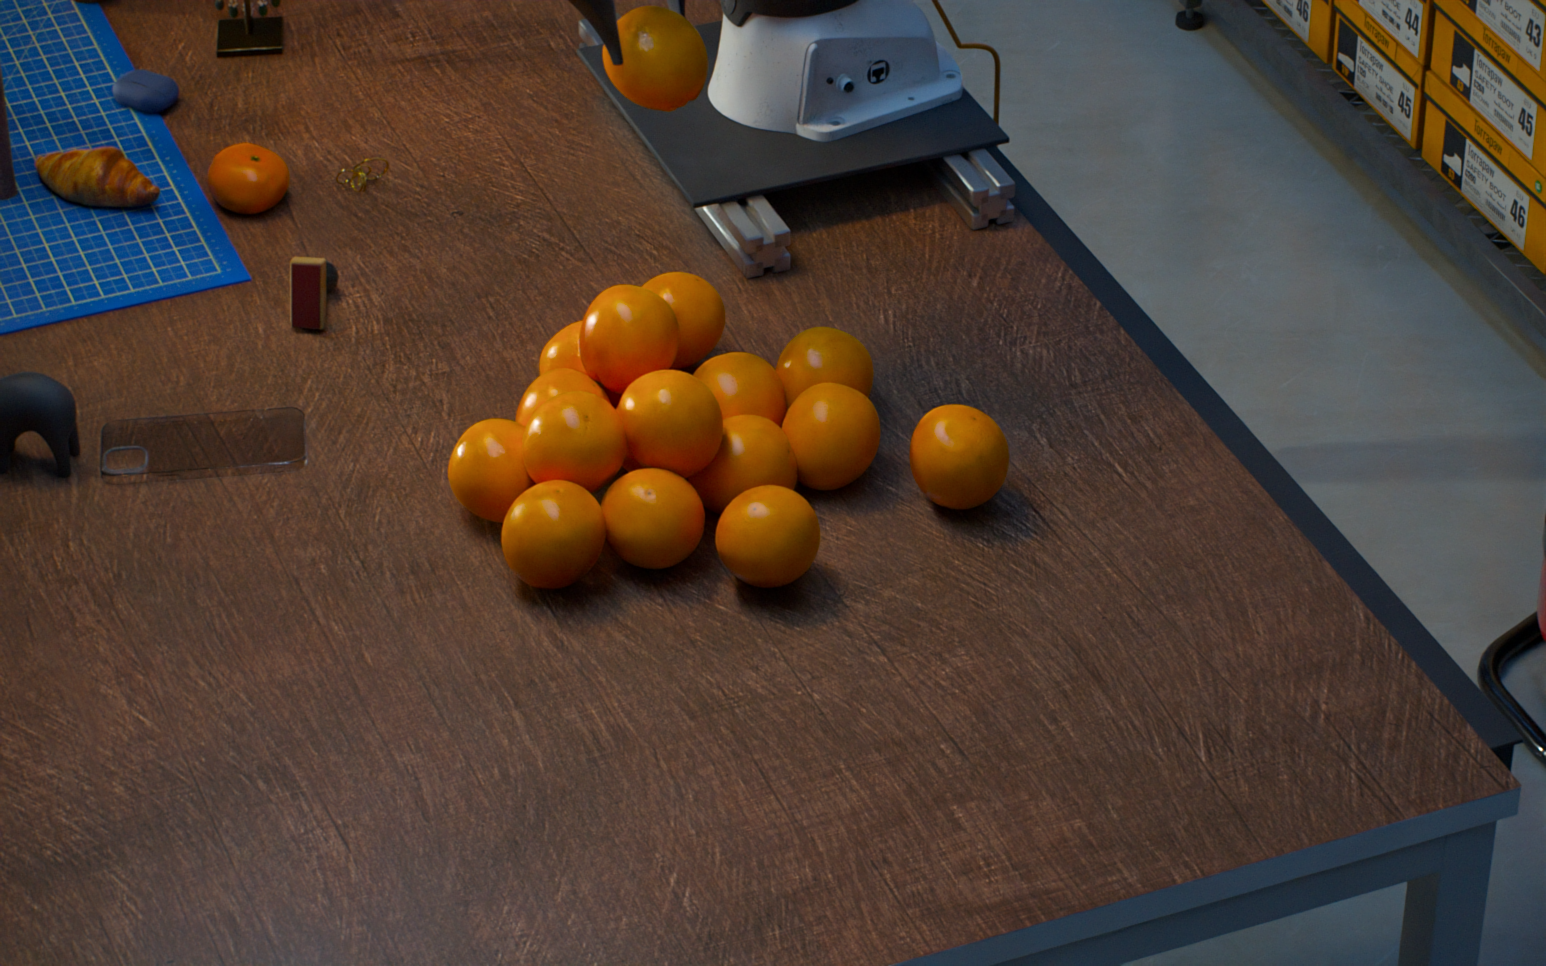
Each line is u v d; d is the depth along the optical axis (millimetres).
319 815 2825
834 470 3120
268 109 3625
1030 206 3514
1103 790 2865
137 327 3329
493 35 3741
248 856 2788
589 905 2754
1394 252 5002
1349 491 4583
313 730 2902
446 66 3692
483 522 3113
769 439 3088
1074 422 3239
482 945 2719
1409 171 4966
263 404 3240
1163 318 4868
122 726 2901
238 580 3047
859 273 3414
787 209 3496
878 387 3275
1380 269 4969
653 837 2814
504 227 3465
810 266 3422
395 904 2751
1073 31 5446
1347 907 4002
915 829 2826
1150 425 3238
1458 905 2936
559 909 2750
